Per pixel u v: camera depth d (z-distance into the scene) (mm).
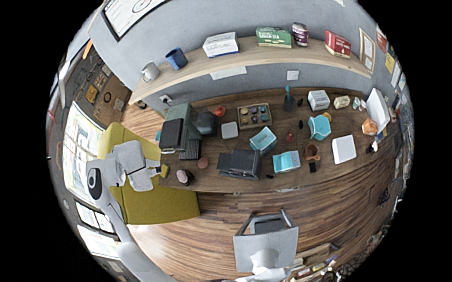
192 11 321
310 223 1099
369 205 567
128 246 83
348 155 518
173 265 1120
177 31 419
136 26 277
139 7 135
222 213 1482
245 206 1453
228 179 751
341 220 876
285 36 339
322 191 1229
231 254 1179
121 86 3325
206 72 449
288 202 1328
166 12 280
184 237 1420
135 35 336
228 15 365
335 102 681
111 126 711
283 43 376
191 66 475
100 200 132
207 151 854
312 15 243
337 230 813
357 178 1035
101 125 2486
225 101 951
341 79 593
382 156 749
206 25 414
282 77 720
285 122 788
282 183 661
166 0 189
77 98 879
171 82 480
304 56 353
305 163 662
